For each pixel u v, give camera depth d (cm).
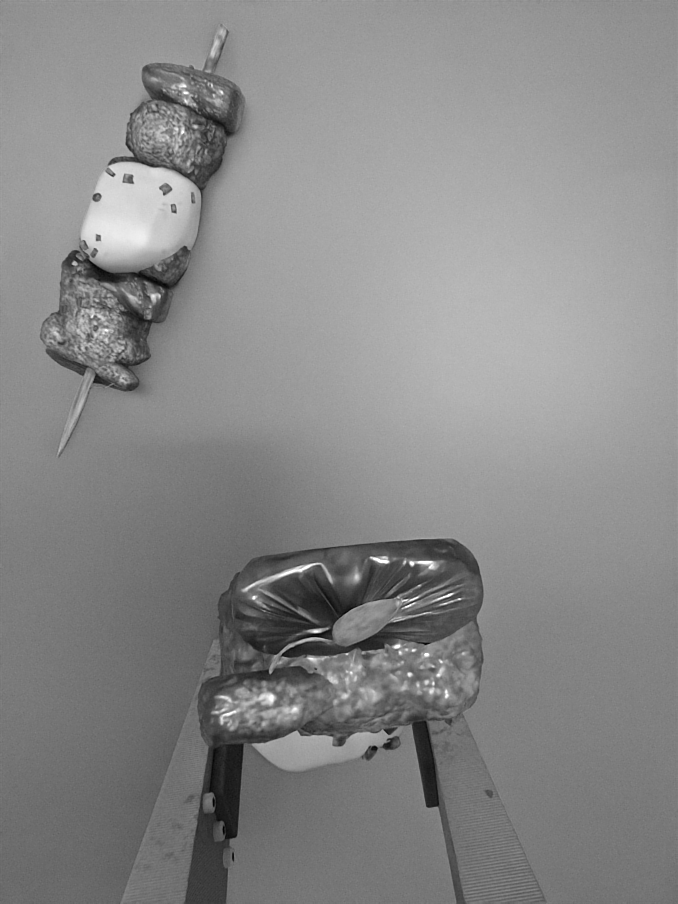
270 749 10.8
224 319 22.6
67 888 25.2
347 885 25.2
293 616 7.5
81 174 22.0
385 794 24.8
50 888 25.2
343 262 22.4
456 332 22.7
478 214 22.3
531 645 24.1
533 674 24.2
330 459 23.2
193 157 20.5
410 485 23.4
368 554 7.6
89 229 19.9
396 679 7.8
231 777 11.2
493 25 21.5
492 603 23.9
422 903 25.3
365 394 23.0
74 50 21.6
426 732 10.9
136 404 23.0
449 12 21.5
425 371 22.9
